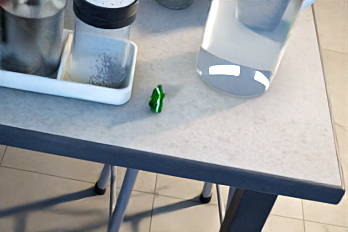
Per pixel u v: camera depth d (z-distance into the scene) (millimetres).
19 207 1433
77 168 1554
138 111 637
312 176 616
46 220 1422
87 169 1558
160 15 773
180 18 777
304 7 690
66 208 1457
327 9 2375
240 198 724
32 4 582
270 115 672
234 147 625
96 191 1500
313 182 611
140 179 1568
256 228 755
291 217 1570
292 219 1565
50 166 1542
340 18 2345
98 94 623
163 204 1522
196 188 1581
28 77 611
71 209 1458
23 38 594
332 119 690
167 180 1582
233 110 667
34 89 622
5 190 1461
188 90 677
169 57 714
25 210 1430
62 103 624
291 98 701
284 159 626
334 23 2309
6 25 592
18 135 588
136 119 628
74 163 1564
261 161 618
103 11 569
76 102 629
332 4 2412
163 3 785
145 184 1559
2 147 1557
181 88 677
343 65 2116
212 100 672
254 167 610
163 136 617
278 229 1533
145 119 630
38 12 580
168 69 697
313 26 824
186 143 616
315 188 610
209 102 669
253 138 640
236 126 649
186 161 600
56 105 621
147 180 1570
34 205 1446
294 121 673
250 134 644
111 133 607
